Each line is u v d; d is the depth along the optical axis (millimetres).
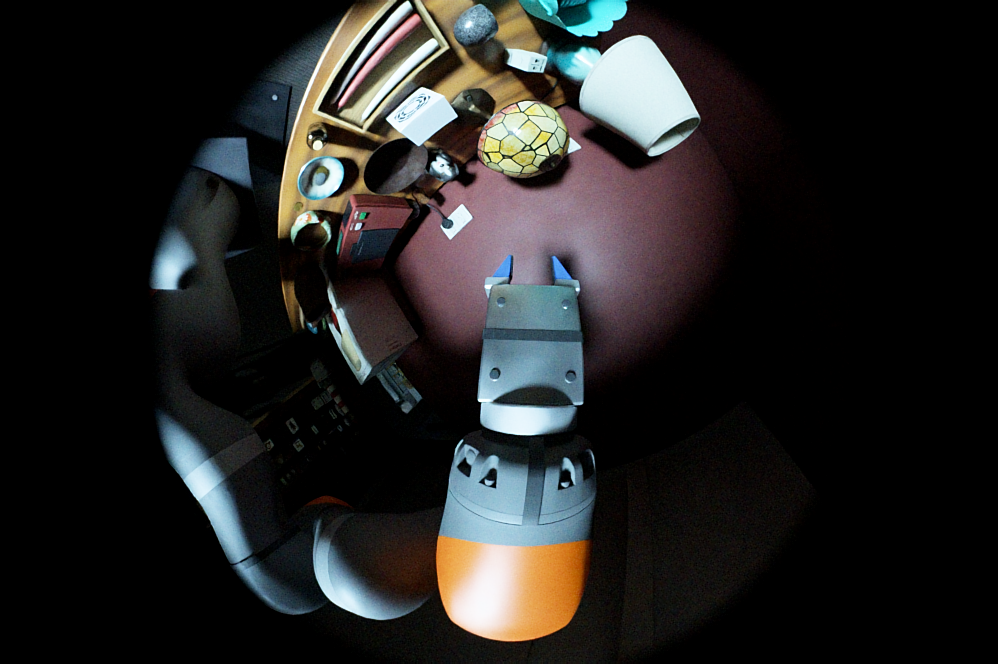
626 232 370
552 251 471
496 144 168
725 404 361
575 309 114
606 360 548
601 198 351
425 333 755
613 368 550
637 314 454
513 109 106
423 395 987
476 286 589
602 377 578
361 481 1685
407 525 82
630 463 728
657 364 483
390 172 247
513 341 110
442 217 489
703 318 345
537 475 57
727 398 349
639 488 391
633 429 625
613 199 339
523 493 53
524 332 111
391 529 66
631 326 475
